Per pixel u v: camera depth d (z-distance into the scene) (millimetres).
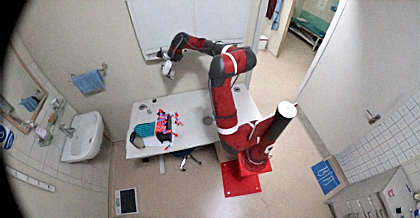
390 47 680
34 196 337
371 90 960
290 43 4139
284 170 1648
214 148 1791
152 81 1126
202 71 1220
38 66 523
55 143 672
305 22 4268
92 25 591
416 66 503
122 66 911
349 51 1094
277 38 2997
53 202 481
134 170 1496
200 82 1315
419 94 573
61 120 781
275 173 1622
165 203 1316
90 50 702
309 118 1919
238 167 1642
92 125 1055
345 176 1495
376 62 848
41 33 403
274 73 2920
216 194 1438
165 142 1006
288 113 501
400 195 593
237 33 957
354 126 1208
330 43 1291
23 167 322
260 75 2827
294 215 1300
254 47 1153
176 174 1539
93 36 645
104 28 646
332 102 1467
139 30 719
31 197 309
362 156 1238
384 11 611
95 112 1009
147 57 887
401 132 775
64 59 633
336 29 1198
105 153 1378
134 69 974
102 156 1303
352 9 891
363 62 978
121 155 1587
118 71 927
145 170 1518
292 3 2187
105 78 920
